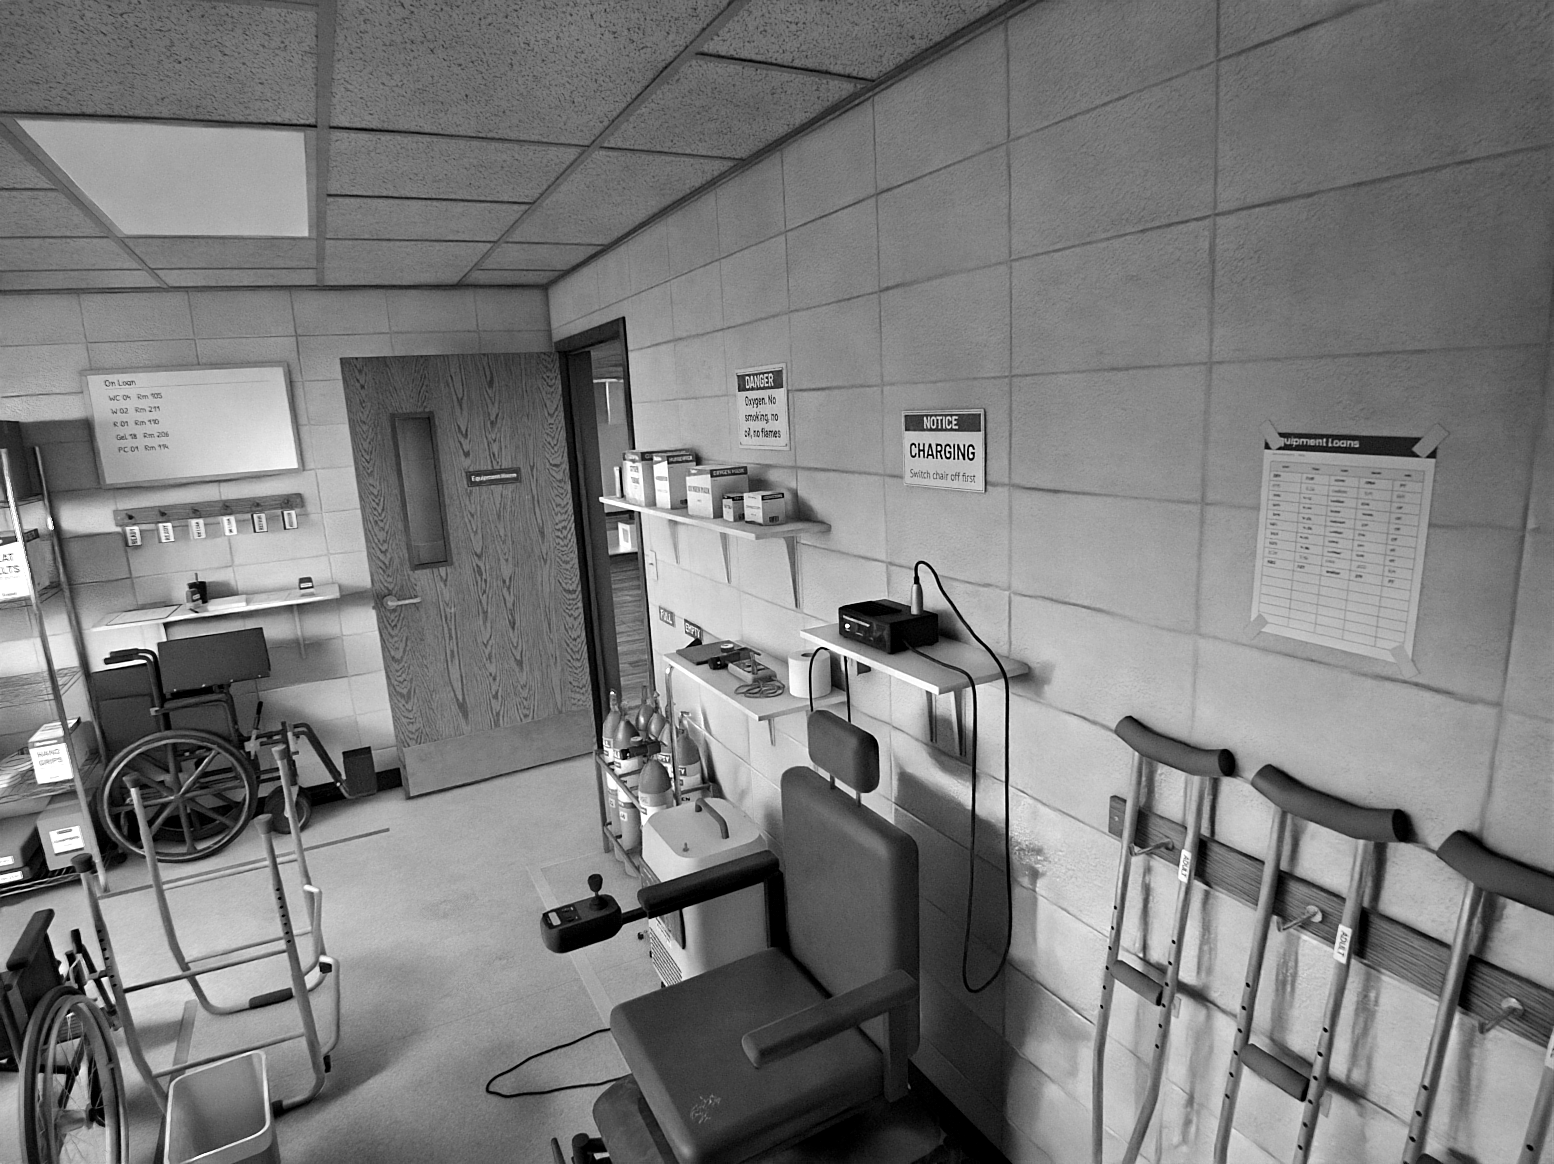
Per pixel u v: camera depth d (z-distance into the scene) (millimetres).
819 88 1761
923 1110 1762
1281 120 1054
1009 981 1799
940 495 1779
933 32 1507
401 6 1289
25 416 3349
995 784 1753
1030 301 1481
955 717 1810
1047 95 1377
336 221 2632
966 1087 1997
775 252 2230
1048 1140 1753
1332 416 1059
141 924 3138
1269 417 1133
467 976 2791
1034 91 1399
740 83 1712
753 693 2248
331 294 3823
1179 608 1304
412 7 1296
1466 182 888
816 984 1882
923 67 1627
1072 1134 1683
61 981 1976
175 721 3533
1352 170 990
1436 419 953
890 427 1898
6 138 1648
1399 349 977
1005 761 1607
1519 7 816
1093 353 1378
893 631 1708
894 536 1945
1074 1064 1652
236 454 3733
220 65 1436
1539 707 899
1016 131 1448
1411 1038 1066
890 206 1782
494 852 3607
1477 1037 993
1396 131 940
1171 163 1201
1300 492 1109
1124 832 1401
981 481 1654
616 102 1779
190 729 3565
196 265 3124
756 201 2280
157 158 1888
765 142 2119
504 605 4245
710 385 2707
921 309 1744
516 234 3024
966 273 1612
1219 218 1151
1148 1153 1505
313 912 2684
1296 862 1185
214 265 3153
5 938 3052
